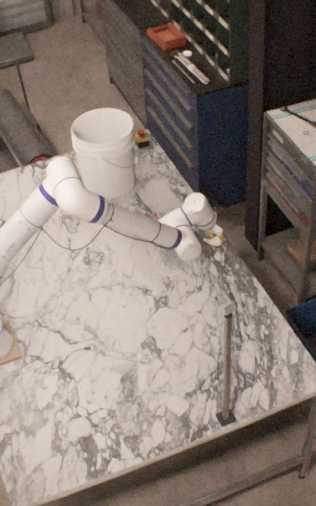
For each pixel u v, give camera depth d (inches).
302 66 147.62
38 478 101.91
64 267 131.78
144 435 106.36
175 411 109.08
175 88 172.82
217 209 129.25
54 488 100.68
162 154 153.76
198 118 165.42
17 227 112.15
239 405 109.17
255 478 124.77
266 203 161.63
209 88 162.47
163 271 129.78
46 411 110.14
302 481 132.68
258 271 171.65
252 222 172.48
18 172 152.29
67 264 132.28
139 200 143.67
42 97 230.45
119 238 136.35
